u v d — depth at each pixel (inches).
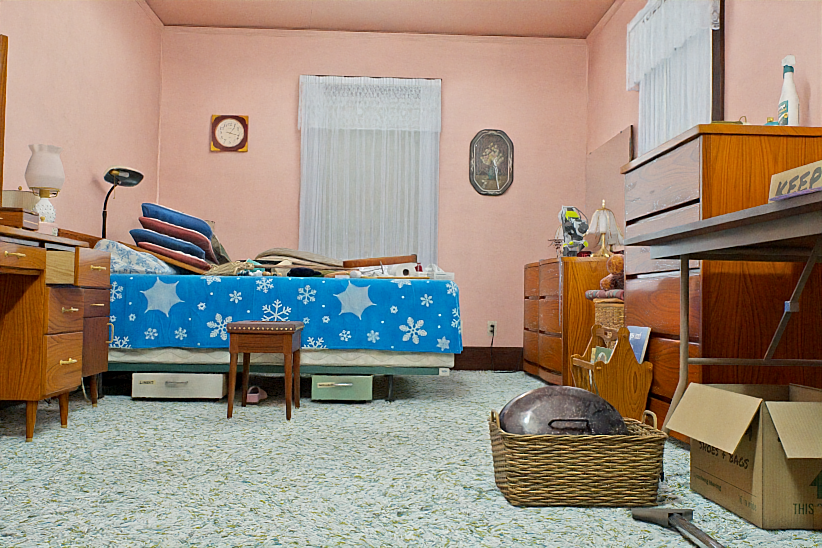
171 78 234.31
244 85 235.10
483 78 238.07
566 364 183.99
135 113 211.16
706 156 106.27
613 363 122.56
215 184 233.66
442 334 155.09
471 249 235.98
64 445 108.61
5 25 137.80
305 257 203.83
